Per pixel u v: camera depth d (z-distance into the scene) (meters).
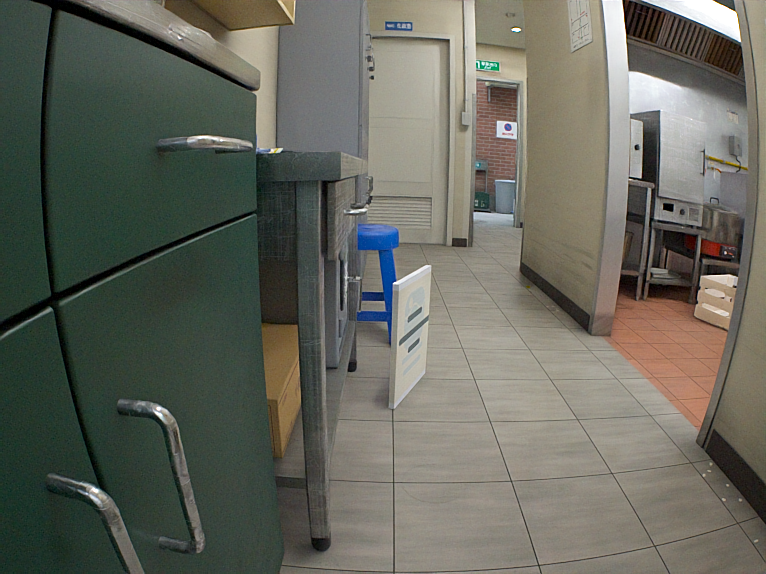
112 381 0.250
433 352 1.901
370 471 1.148
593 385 1.588
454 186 4.197
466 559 0.846
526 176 3.155
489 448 1.238
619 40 1.610
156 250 0.324
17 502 0.152
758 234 0.884
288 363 0.973
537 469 1.131
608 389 1.552
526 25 2.745
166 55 0.275
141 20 0.222
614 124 1.757
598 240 2.016
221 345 0.457
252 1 1.086
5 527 0.140
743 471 0.893
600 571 0.762
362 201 2.431
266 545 0.626
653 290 3.040
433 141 4.124
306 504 1.019
